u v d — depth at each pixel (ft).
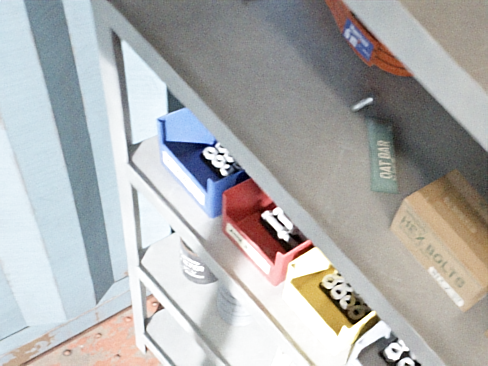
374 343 3.653
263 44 3.005
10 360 5.464
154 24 2.846
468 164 3.079
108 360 5.868
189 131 3.743
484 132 1.708
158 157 3.807
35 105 3.656
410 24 1.695
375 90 3.109
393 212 2.785
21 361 5.592
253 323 4.736
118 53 3.234
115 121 3.485
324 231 2.588
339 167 2.806
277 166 2.699
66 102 3.859
